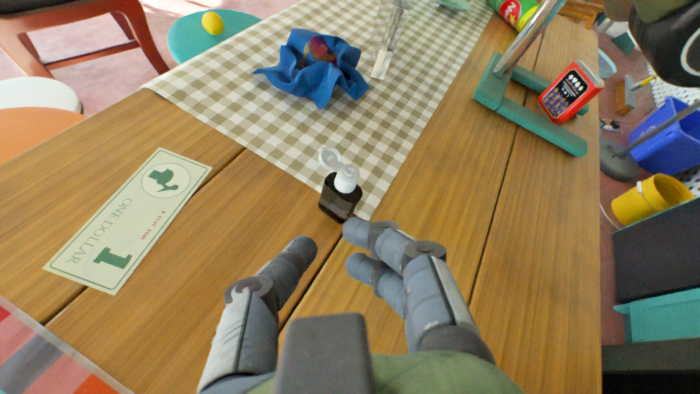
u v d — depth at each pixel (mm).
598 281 384
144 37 1325
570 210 444
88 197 290
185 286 269
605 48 3390
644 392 612
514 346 312
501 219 402
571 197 460
